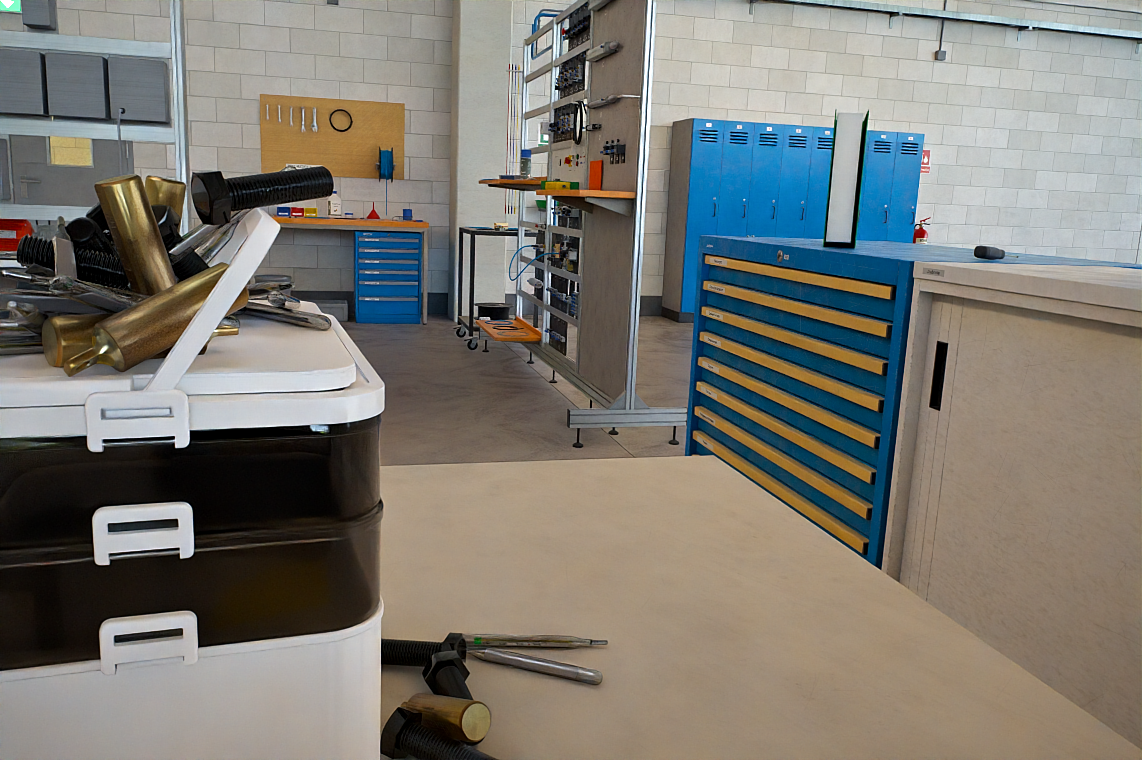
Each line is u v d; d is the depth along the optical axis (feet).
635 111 12.971
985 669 2.462
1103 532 4.333
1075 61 31.406
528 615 2.667
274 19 24.861
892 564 5.862
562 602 2.762
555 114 17.635
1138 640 4.150
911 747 2.087
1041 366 4.701
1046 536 4.678
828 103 29.414
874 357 6.099
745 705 2.234
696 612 2.733
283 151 25.477
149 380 1.372
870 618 2.742
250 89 25.050
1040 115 31.474
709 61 28.152
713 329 8.660
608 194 12.811
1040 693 2.349
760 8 28.232
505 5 24.772
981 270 4.971
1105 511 4.320
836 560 3.186
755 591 2.900
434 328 24.630
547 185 14.685
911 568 5.769
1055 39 31.043
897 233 29.120
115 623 1.359
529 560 3.072
